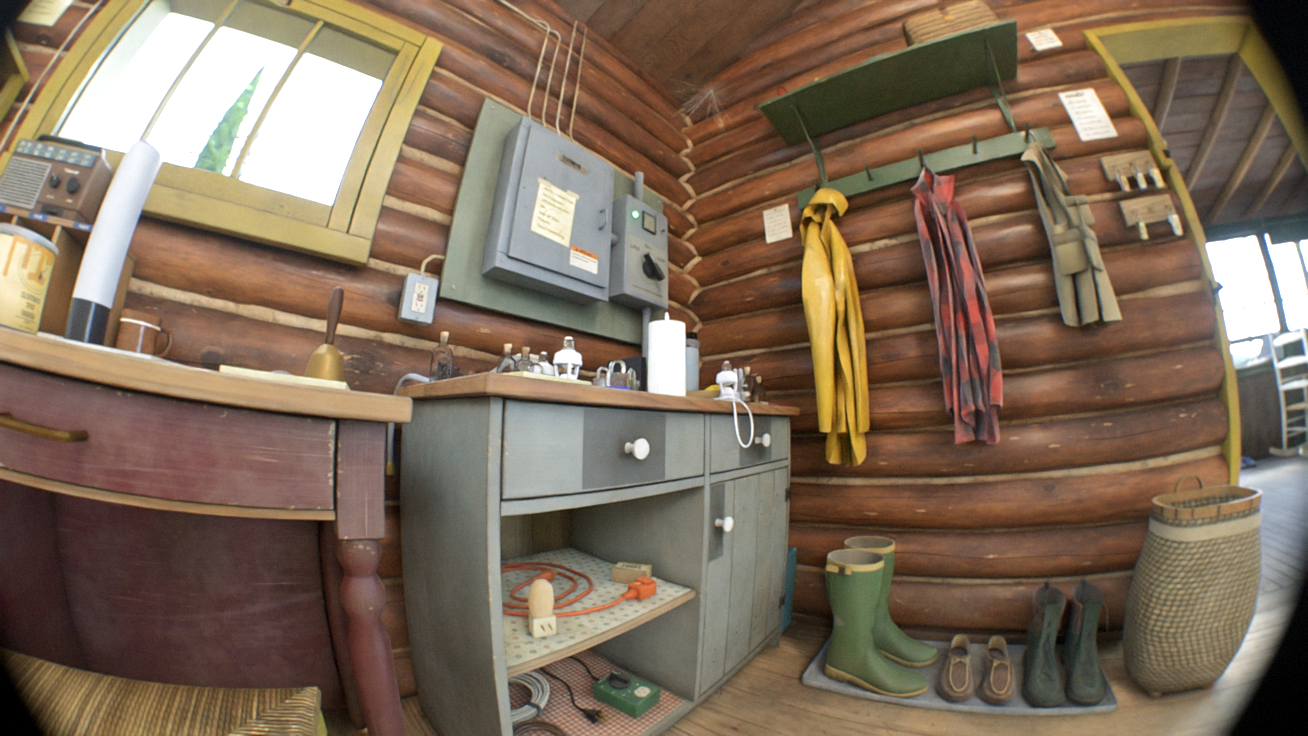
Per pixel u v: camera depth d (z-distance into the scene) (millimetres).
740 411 853
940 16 795
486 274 939
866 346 1170
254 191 534
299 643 472
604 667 805
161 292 421
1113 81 509
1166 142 856
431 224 893
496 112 1011
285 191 588
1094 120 590
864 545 1015
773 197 1518
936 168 1007
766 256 1488
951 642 708
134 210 196
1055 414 730
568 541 1012
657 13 1433
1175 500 337
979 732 389
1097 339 639
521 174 942
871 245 1215
